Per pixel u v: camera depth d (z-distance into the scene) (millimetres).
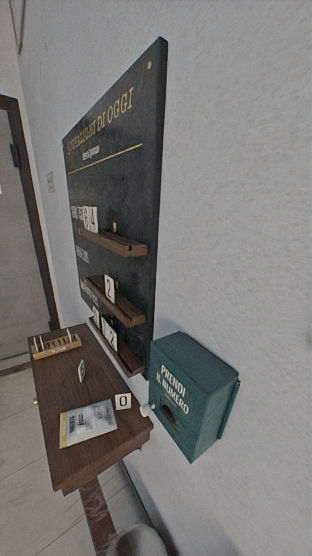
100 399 721
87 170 606
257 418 301
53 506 1047
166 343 358
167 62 293
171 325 441
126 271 528
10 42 1238
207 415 287
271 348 259
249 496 352
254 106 212
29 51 970
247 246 256
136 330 557
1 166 1448
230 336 311
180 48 270
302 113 181
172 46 280
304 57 170
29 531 957
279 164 206
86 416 640
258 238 242
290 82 182
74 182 740
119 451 628
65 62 617
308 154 184
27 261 1790
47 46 728
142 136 352
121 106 385
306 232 200
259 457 314
